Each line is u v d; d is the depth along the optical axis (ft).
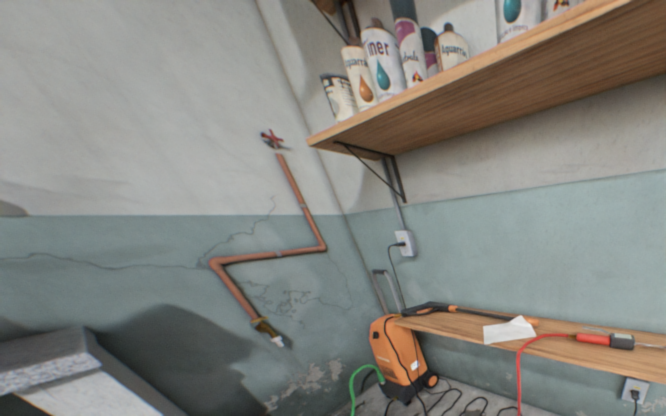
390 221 3.511
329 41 2.559
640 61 1.427
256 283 3.121
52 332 1.968
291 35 2.737
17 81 1.756
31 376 1.393
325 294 3.908
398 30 1.674
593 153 1.971
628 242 2.180
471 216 2.821
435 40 1.825
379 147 2.573
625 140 1.837
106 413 1.674
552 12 1.283
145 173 2.280
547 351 2.273
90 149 2.031
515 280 2.987
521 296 3.069
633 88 1.679
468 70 1.422
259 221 3.055
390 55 1.775
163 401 2.310
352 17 2.308
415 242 3.486
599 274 2.453
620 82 1.640
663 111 1.667
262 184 3.028
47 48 1.828
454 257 3.275
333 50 2.589
